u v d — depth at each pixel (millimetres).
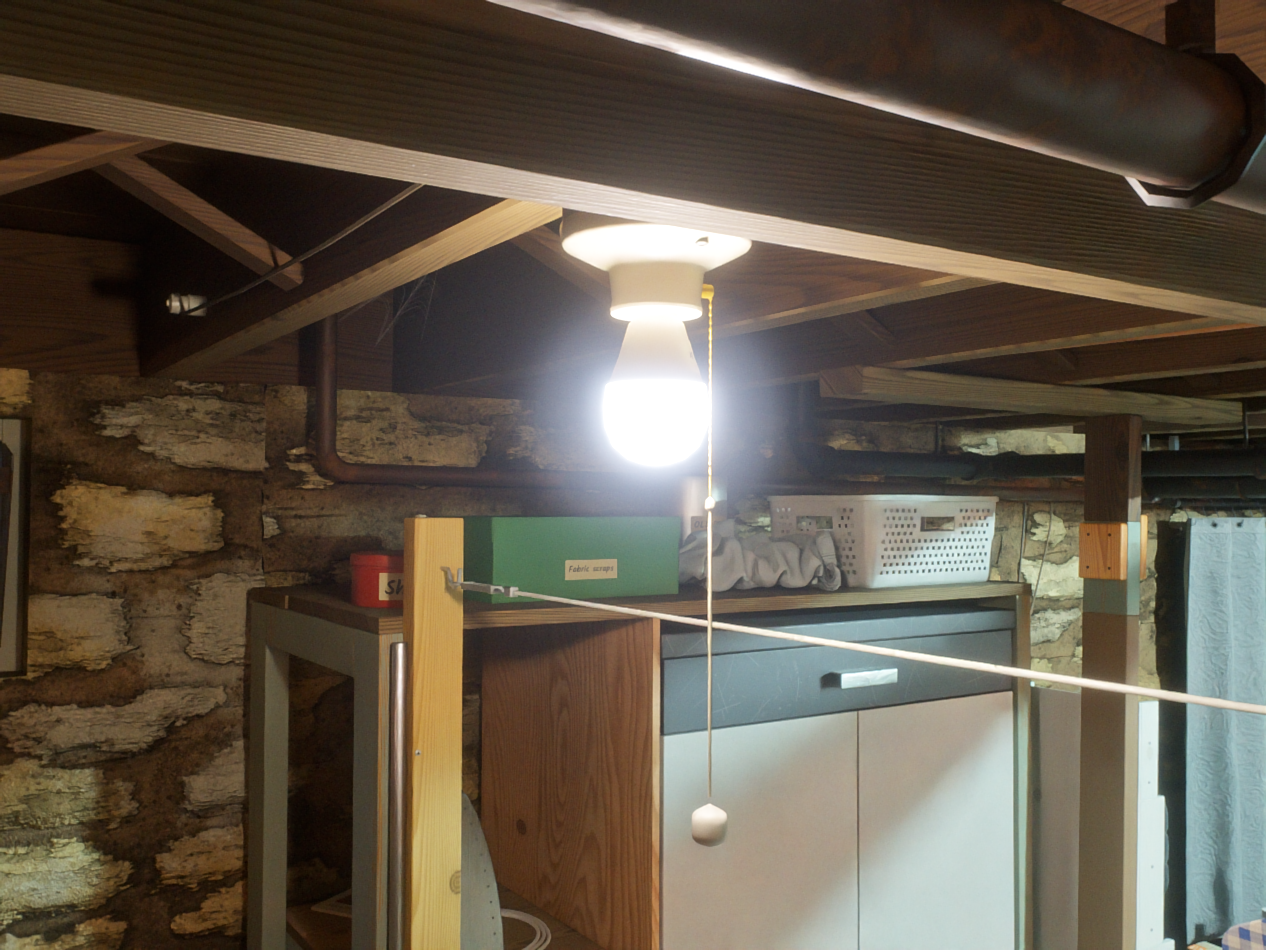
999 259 526
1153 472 2101
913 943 1859
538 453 2215
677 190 422
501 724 1979
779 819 1709
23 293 1837
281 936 1784
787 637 841
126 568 1819
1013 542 3010
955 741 1925
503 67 383
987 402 1784
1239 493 2295
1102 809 1975
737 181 437
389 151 369
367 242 1012
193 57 328
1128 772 1949
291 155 373
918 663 1880
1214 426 2965
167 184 1090
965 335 1526
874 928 1812
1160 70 350
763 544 1826
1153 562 3355
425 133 367
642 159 413
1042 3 324
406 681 1363
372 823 1377
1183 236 603
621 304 652
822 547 1817
